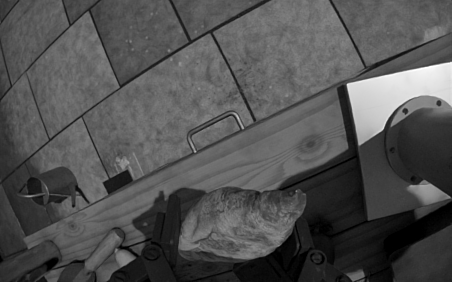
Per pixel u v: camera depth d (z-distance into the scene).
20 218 1.739
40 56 1.468
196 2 1.217
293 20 1.144
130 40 1.314
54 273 0.540
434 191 0.327
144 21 1.284
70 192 1.487
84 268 0.455
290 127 0.376
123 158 1.424
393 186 0.340
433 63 0.318
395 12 1.037
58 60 1.431
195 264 0.443
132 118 1.376
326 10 1.105
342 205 0.377
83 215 0.480
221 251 0.178
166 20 1.261
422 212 0.352
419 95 0.315
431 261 0.354
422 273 0.360
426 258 0.356
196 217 0.168
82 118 1.454
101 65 1.370
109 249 0.437
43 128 1.531
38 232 0.526
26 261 0.426
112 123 1.407
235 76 1.239
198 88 1.279
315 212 0.387
